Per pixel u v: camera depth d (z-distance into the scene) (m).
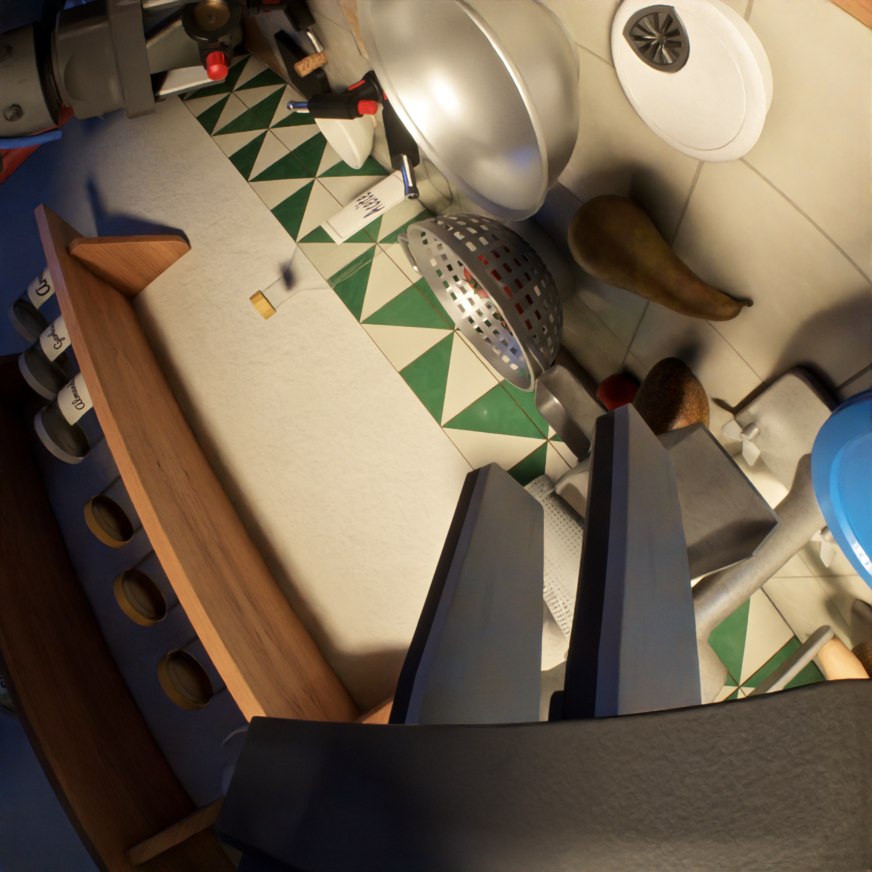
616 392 0.553
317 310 0.794
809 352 0.279
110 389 0.601
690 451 0.244
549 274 0.507
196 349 0.822
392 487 0.702
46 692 0.547
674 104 0.219
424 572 0.665
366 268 0.788
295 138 0.900
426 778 0.053
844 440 0.196
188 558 0.525
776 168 0.214
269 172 0.887
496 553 0.104
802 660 0.288
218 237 0.878
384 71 0.351
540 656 0.102
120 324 0.763
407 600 0.660
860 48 0.126
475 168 0.384
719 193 0.265
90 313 0.675
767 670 0.542
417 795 0.053
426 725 0.059
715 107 0.197
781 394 0.317
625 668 0.059
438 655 0.083
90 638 0.695
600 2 0.228
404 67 0.351
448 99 0.372
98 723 0.593
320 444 0.737
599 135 0.325
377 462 0.714
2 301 0.986
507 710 0.089
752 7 0.156
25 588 0.633
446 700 0.080
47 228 0.696
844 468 0.212
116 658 0.714
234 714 0.660
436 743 0.056
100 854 0.434
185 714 0.672
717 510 0.246
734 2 0.161
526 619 0.103
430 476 0.696
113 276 0.812
